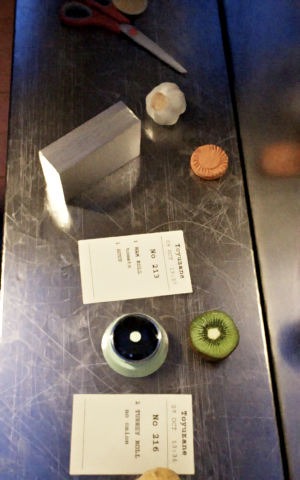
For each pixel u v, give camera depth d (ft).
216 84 2.417
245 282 2.059
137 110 2.349
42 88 2.378
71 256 2.077
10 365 1.910
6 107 5.959
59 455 1.802
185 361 1.936
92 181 2.168
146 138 2.295
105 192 2.189
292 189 1.646
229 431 1.849
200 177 2.222
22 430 1.828
